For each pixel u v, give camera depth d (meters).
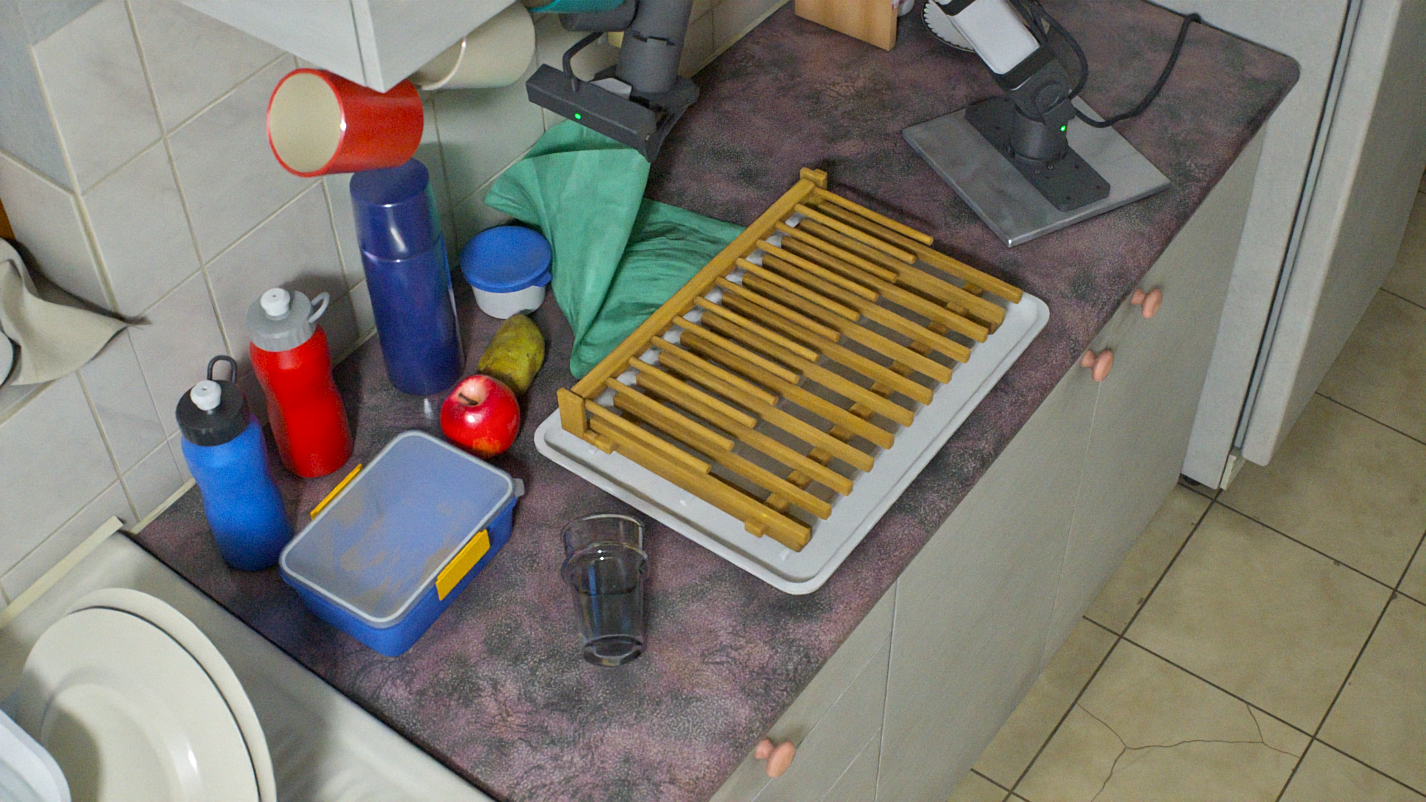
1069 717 2.456
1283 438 2.635
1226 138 1.948
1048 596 2.233
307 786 1.365
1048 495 1.996
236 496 1.469
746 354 1.615
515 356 1.663
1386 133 2.276
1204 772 2.381
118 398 1.489
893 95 2.013
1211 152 1.929
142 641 1.206
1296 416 2.655
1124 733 2.433
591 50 1.862
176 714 1.192
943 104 1.999
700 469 1.522
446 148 1.729
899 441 1.629
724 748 1.406
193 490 1.613
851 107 1.998
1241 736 2.420
